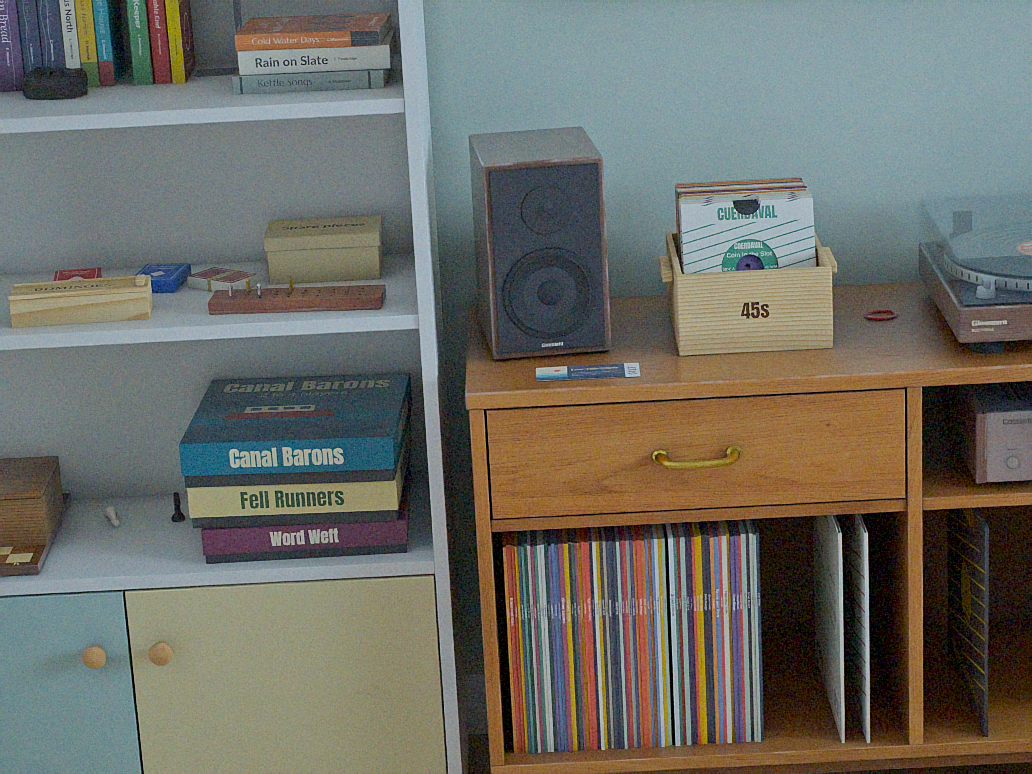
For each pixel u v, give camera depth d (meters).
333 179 3.864
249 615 3.708
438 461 3.639
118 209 3.874
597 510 3.552
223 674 3.735
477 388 3.513
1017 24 3.840
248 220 3.881
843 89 3.866
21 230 3.882
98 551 3.790
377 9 3.788
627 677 3.669
